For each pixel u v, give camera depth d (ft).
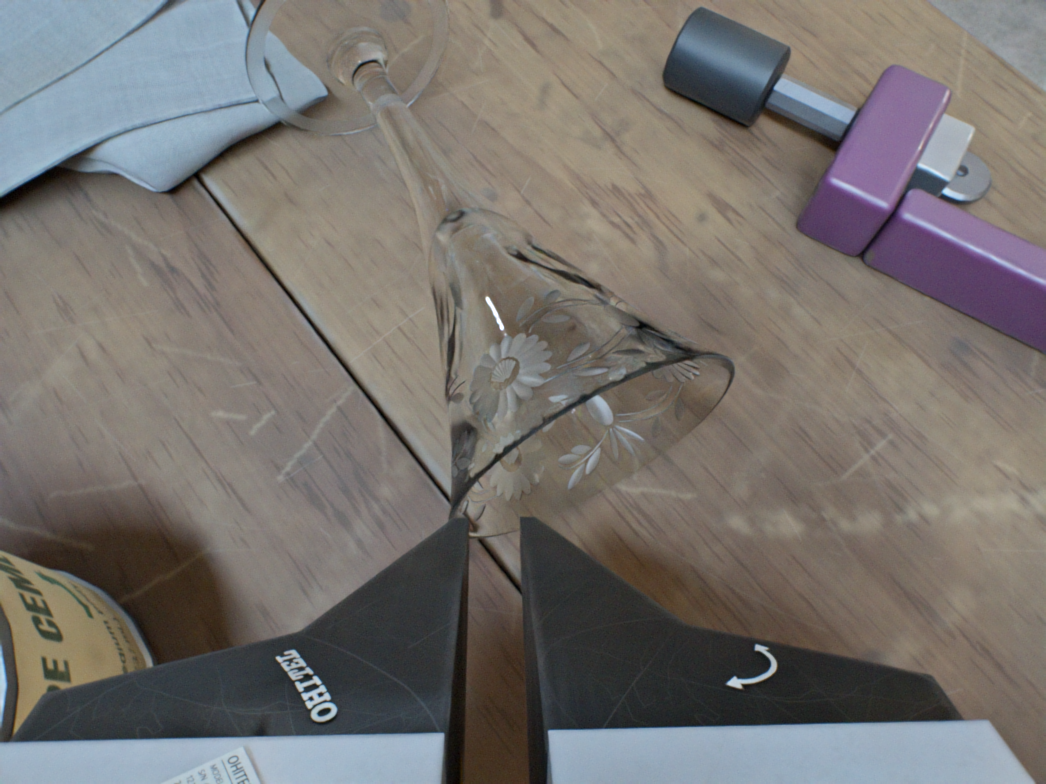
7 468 0.624
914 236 0.668
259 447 0.639
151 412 0.647
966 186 0.713
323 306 0.691
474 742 0.559
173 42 0.759
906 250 0.684
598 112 0.789
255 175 0.743
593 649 0.266
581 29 0.833
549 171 0.758
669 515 0.630
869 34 0.846
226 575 0.598
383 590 0.318
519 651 0.585
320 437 0.644
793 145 0.783
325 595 0.595
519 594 0.605
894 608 0.608
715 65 0.736
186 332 0.676
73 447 0.632
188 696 0.237
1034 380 0.690
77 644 0.465
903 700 0.237
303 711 0.232
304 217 0.727
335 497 0.625
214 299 0.690
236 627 0.584
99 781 0.200
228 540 0.608
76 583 0.560
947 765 0.206
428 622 0.287
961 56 0.839
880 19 0.856
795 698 0.238
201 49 0.758
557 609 0.298
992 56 0.841
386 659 0.259
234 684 0.243
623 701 0.237
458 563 0.348
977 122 0.804
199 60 0.749
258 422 0.647
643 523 0.626
